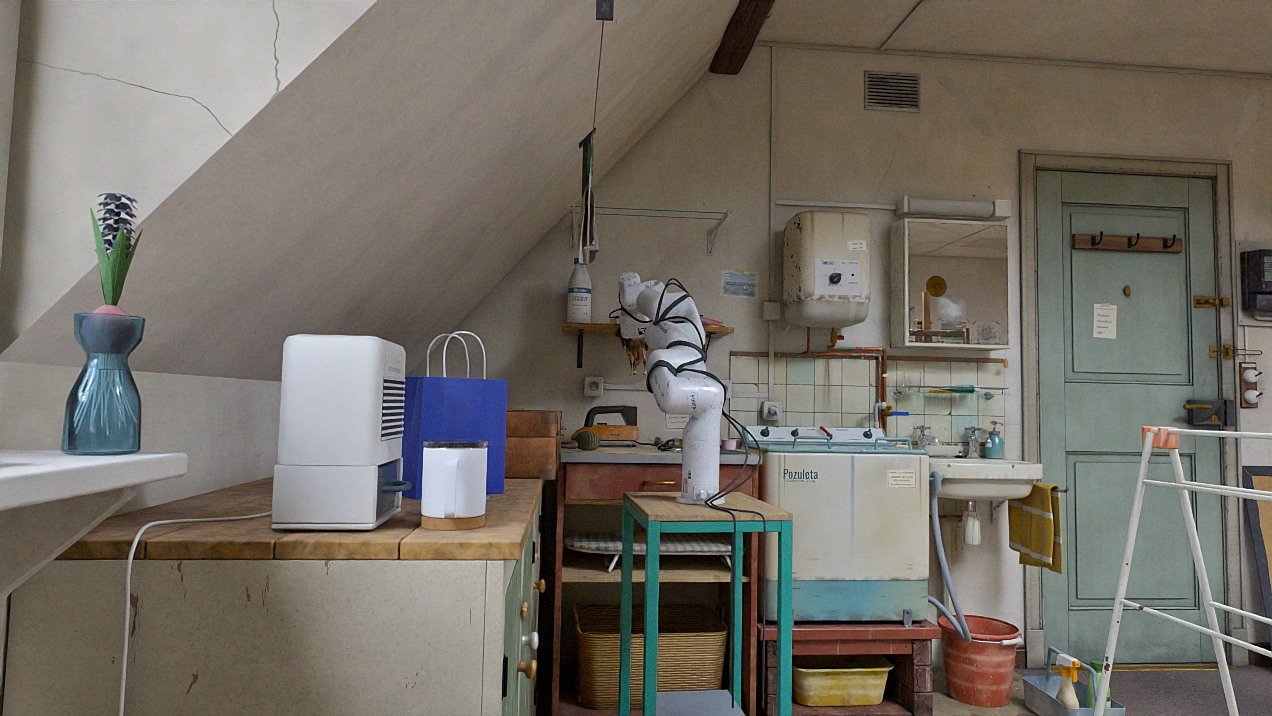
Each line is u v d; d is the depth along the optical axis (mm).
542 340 2953
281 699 925
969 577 3052
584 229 2018
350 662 935
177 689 915
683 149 3054
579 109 2021
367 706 934
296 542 940
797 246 2834
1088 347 3167
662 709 1915
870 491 2550
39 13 902
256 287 1275
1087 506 3122
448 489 1009
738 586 2130
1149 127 3251
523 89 1576
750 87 3097
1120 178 3224
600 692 2440
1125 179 3226
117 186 897
